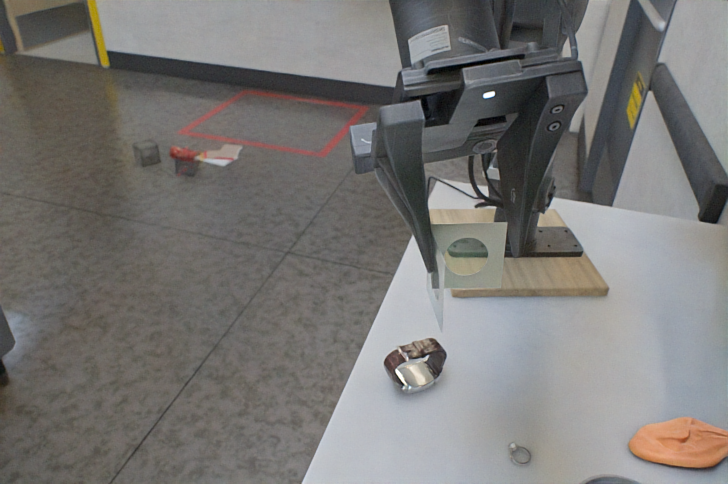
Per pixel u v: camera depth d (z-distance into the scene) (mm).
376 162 352
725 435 547
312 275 2307
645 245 872
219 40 4192
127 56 4503
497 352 662
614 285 781
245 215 2695
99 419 1668
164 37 4317
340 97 4136
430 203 963
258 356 1908
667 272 812
